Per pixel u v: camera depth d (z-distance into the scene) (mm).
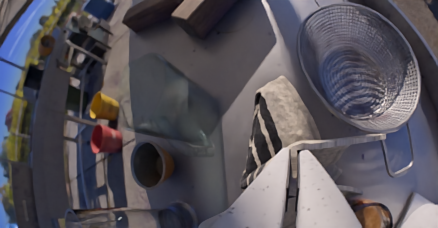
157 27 426
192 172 294
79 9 6390
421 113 148
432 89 127
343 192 138
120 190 1538
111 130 1539
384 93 188
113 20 2585
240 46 307
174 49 373
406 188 144
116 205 1534
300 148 99
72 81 2887
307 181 73
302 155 95
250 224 58
